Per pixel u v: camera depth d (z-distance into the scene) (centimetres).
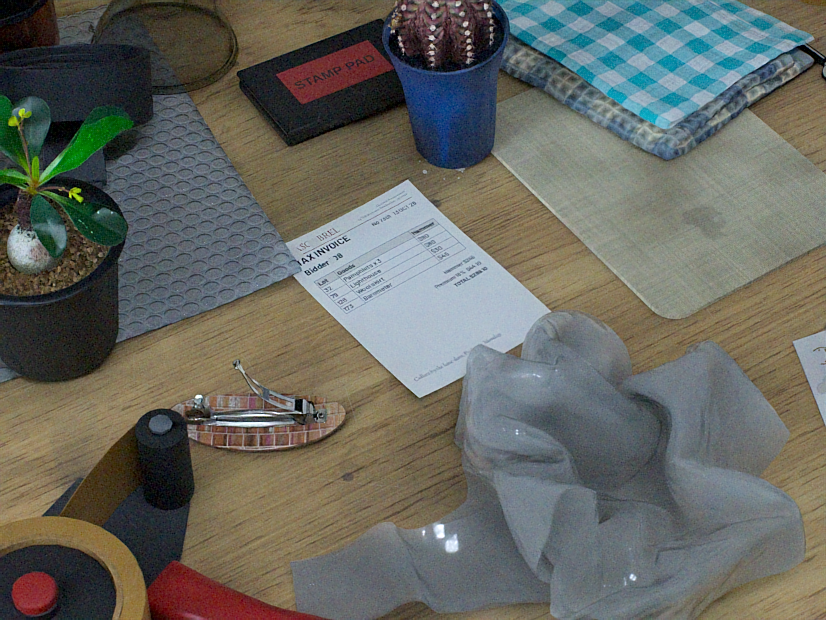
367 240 112.6
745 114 120.6
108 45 118.5
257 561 96.5
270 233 112.4
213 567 96.2
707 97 118.8
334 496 99.5
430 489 99.9
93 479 94.2
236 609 90.8
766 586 95.8
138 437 94.9
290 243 112.2
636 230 113.1
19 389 104.3
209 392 104.4
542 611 94.6
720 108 118.4
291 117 118.0
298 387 104.7
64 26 126.5
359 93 119.7
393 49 111.5
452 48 109.6
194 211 113.9
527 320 108.3
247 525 98.1
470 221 114.0
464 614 94.4
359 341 107.0
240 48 125.2
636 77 120.5
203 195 114.8
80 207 97.2
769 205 114.8
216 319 108.2
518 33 123.7
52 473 100.3
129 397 104.0
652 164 117.2
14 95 110.9
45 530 91.1
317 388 104.7
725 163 117.3
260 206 114.7
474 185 116.2
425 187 116.1
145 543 97.0
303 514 98.6
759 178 116.4
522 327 107.9
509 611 94.6
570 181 116.0
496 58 110.2
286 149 118.3
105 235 96.6
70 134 114.8
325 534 97.7
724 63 121.4
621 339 107.5
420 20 108.3
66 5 128.2
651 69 121.1
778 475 100.8
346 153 118.1
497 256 112.0
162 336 107.2
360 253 111.8
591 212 114.1
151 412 96.1
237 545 97.2
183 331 107.5
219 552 96.9
